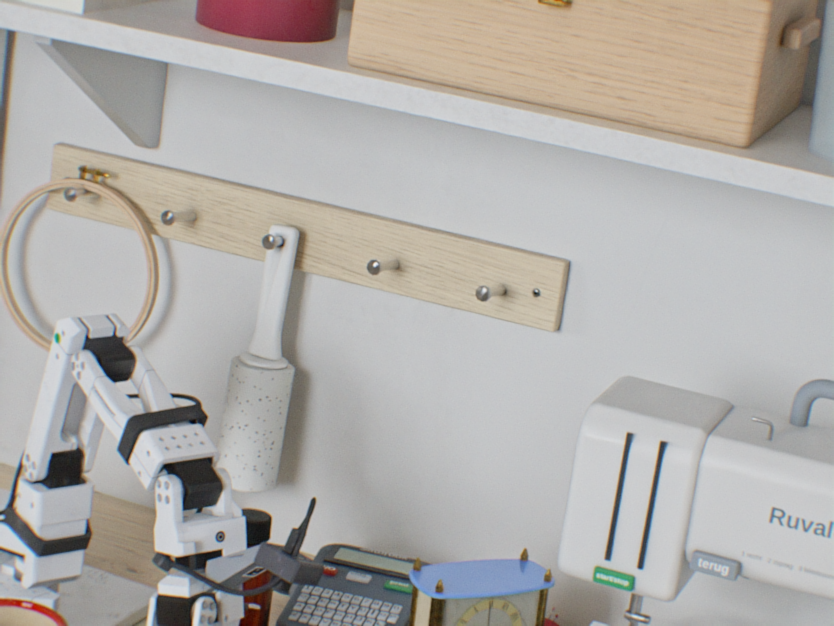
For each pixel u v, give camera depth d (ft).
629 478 5.019
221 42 5.337
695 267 5.856
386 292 6.190
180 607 5.063
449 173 6.043
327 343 6.292
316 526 6.440
